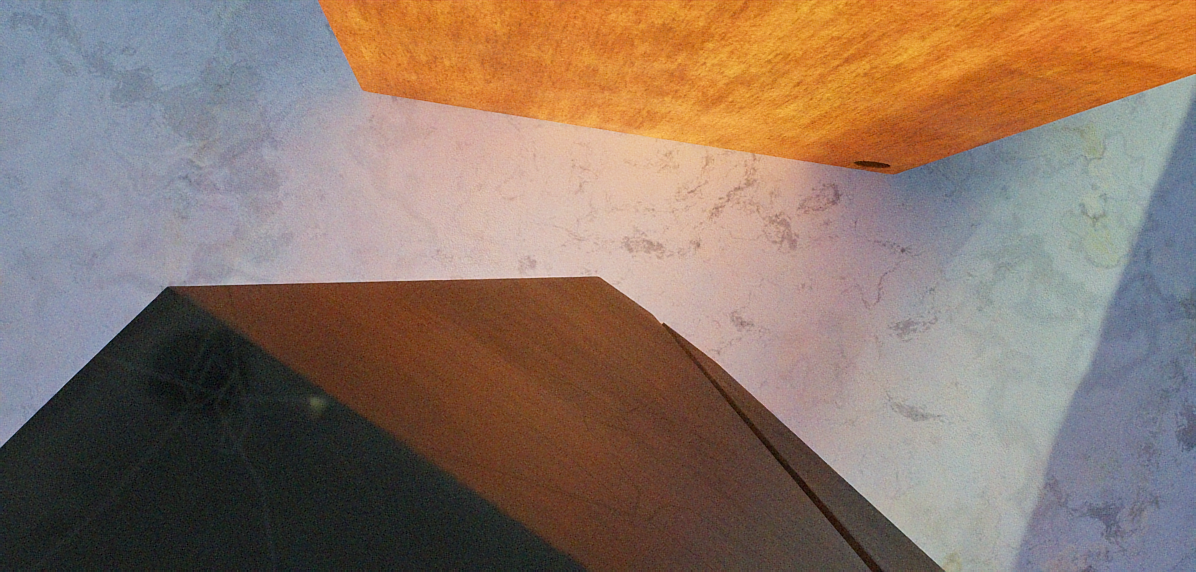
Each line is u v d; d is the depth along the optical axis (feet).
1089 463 1.118
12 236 1.012
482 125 1.061
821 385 1.090
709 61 0.763
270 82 1.041
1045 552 1.111
